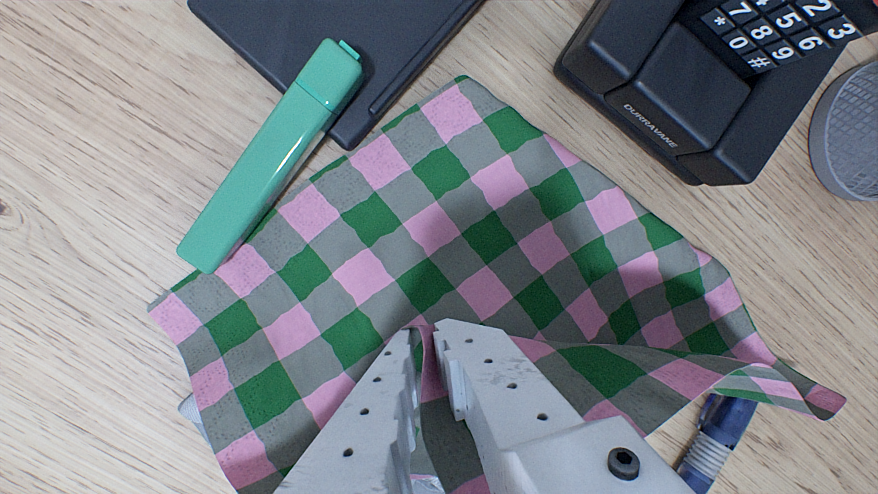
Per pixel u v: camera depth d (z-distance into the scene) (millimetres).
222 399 174
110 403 201
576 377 128
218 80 191
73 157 186
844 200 251
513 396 77
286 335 192
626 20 174
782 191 244
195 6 177
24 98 180
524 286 206
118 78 185
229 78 191
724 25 170
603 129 222
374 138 203
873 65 231
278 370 181
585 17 205
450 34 187
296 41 185
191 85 189
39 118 182
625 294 230
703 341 247
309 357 184
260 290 202
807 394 230
